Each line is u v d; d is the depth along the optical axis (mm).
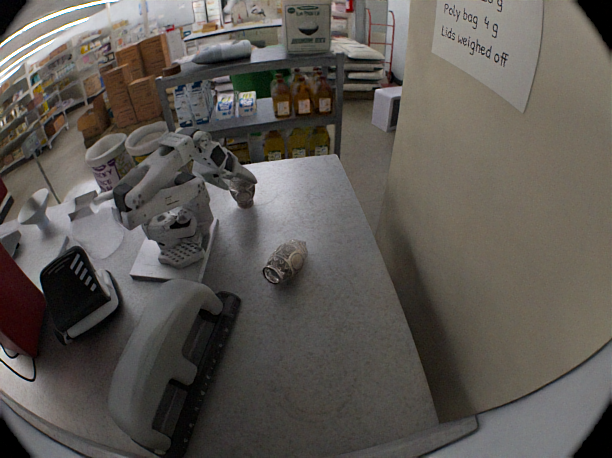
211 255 491
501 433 130
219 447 269
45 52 6671
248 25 3909
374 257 477
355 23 4471
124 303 418
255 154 2088
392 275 699
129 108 2669
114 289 426
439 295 468
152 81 2599
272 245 503
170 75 1370
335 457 237
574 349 153
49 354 323
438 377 467
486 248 327
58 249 468
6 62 2934
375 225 1728
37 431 137
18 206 2140
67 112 4444
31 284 346
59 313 320
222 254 492
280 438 283
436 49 337
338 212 555
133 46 2597
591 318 137
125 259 486
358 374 342
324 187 609
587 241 152
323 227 529
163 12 7957
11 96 2270
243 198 536
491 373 303
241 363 357
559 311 189
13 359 281
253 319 405
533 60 169
